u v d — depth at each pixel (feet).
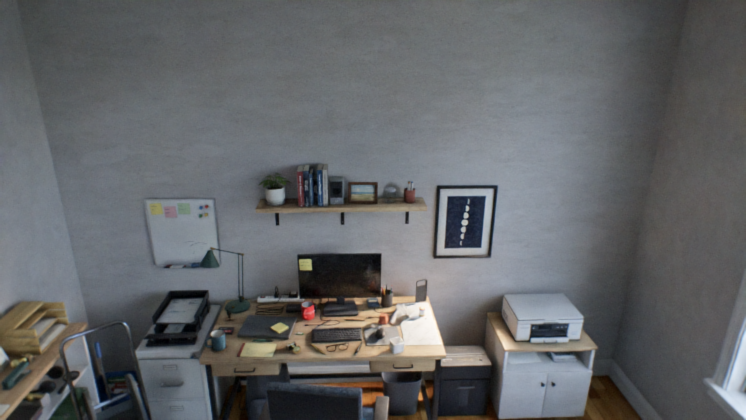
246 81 9.693
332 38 9.493
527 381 10.558
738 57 8.349
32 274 9.383
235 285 11.224
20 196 9.063
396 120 10.096
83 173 10.173
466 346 11.297
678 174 9.892
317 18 9.357
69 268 10.632
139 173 10.228
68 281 10.588
